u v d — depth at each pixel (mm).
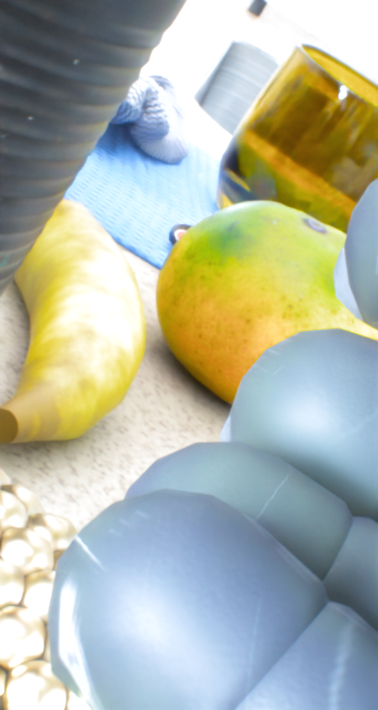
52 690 190
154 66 849
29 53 206
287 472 85
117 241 547
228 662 63
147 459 404
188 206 647
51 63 210
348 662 64
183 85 861
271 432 96
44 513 216
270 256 446
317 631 65
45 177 228
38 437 358
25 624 194
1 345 411
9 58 205
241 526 67
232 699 63
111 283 410
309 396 95
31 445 371
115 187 605
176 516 66
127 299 408
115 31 215
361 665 64
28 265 433
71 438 380
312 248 452
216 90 1168
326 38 1317
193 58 955
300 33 1428
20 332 426
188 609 64
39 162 223
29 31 204
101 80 221
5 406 349
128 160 653
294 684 63
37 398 357
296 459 95
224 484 83
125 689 64
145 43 226
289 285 442
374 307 105
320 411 95
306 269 445
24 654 193
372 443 94
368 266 103
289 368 97
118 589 64
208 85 1124
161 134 667
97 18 209
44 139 220
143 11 217
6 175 219
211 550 65
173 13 228
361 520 86
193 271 453
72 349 377
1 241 232
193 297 450
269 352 100
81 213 448
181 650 63
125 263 431
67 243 428
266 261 445
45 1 202
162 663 63
